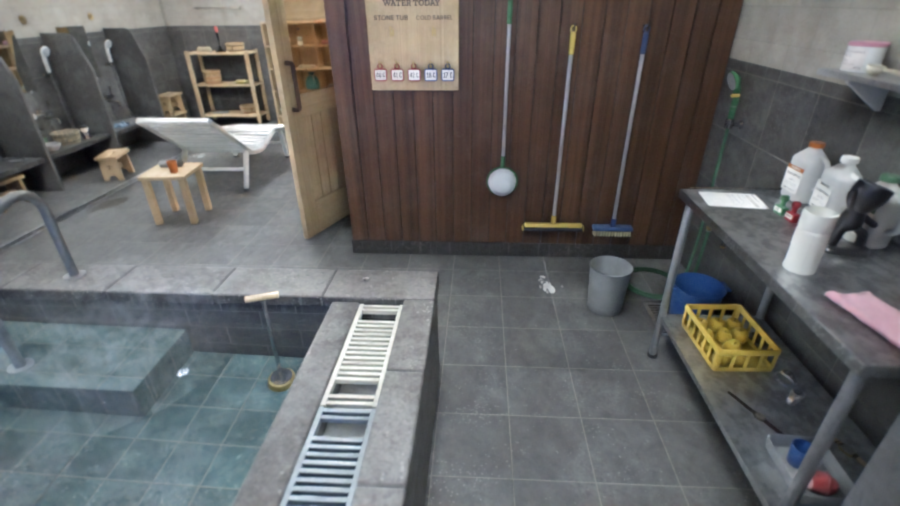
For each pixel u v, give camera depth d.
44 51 4.441
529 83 2.651
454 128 2.796
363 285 1.846
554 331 2.464
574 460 1.776
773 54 2.155
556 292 2.790
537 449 1.820
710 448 1.819
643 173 2.866
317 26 6.124
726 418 1.637
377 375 1.440
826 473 1.384
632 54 2.551
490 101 2.710
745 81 2.378
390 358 1.471
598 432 1.889
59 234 1.832
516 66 2.611
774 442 1.529
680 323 2.116
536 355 2.299
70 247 3.345
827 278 1.302
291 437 1.234
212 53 6.130
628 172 2.868
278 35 2.793
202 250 3.291
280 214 3.835
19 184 4.030
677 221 3.006
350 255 3.212
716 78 2.587
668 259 3.133
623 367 2.220
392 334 1.613
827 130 1.812
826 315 1.151
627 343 2.374
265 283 1.864
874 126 1.597
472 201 3.015
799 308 1.197
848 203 1.365
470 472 1.734
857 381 1.048
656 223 3.020
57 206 4.018
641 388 2.100
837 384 1.737
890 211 1.382
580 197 2.964
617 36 2.513
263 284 1.858
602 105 2.687
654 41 2.515
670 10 2.441
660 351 2.319
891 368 0.994
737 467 1.744
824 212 1.292
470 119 2.765
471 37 2.553
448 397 2.061
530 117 2.741
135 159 5.199
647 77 2.603
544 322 2.533
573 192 2.949
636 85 2.580
